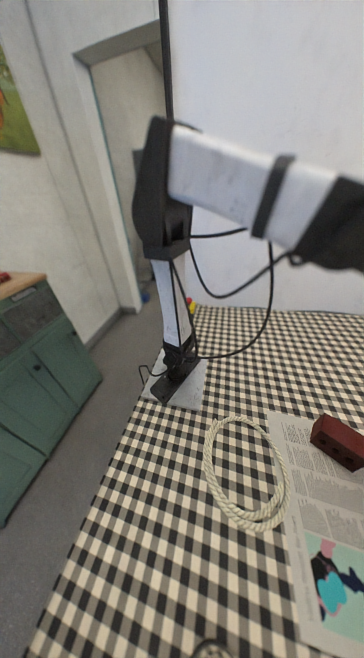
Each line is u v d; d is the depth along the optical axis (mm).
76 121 1483
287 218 161
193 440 389
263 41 401
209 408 443
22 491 1043
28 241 1342
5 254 1211
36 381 1065
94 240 1998
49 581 826
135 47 1284
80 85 1365
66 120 1497
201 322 736
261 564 258
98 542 288
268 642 214
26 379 1009
